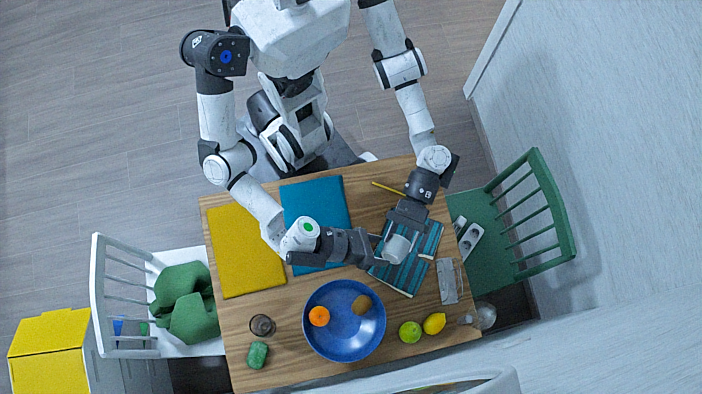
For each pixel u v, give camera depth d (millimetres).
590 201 1726
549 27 1731
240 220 1698
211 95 1202
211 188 2503
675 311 814
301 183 1741
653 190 1353
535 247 2256
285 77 1393
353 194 1746
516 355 1039
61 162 2505
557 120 1843
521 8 1895
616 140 1496
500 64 2218
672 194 1266
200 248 1961
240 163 1292
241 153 1300
